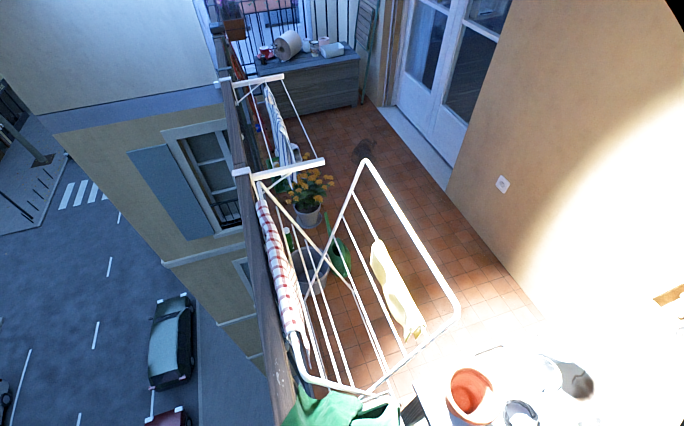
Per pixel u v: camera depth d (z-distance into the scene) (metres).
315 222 2.142
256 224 0.837
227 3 2.226
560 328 0.717
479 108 1.731
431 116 2.578
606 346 0.753
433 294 1.775
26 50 2.916
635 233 1.127
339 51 2.782
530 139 1.459
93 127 3.611
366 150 2.683
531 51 1.340
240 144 1.083
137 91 3.472
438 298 1.759
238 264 6.413
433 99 2.487
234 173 0.973
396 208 0.832
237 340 9.273
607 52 1.066
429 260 0.720
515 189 1.628
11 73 3.006
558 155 1.342
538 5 1.258
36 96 3.217
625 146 1.087
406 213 2.190
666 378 0.699
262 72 2.654
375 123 2.955
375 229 2.107
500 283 1.802
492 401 0.620
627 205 1.129
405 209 2.215
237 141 1.096
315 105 3.003
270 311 0.671
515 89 1.468
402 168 2.509
